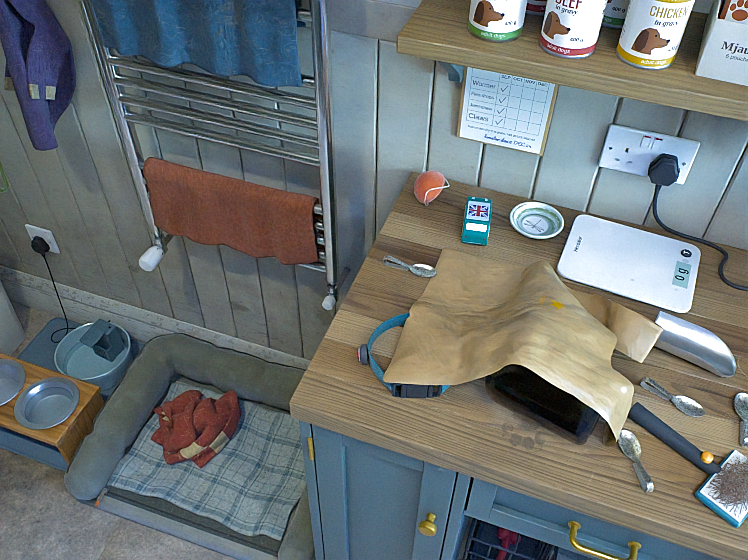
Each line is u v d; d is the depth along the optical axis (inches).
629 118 45.92
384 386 41.04
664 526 35.71
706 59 34.49
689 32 38.26
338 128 54.75
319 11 43.75
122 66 52.65
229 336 80.95
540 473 37.40
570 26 34.89
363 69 50.29
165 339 78.47
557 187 51.54
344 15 47.87
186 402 75.06
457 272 46.91
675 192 48.49
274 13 44.59
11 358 78.85
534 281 43.90
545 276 44.25
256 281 72.07
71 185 71.64
